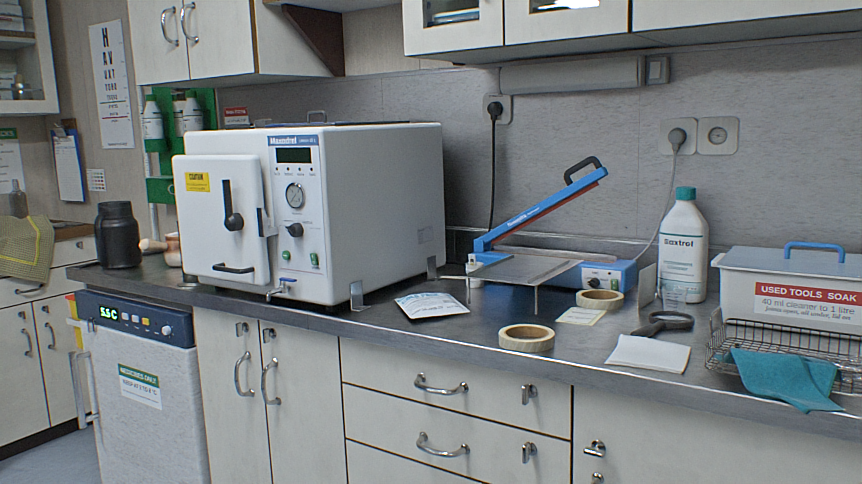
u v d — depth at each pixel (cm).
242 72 179.0
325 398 142.4
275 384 151.3
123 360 184.8
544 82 155.6
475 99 175.1
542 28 128.2
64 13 283.7
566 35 125.7
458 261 184.6
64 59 289.9
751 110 137.8
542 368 107.1
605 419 105.3
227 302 151.9
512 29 131.8
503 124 170.5
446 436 124.8
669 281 139.9
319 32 188.7
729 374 100.0
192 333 167.3
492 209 173.7
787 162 135.6
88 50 277.7
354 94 198.4
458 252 184.1
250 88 223.6
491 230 164.2
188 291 160.1
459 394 121.3
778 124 135.4
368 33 191.9
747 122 138.7
